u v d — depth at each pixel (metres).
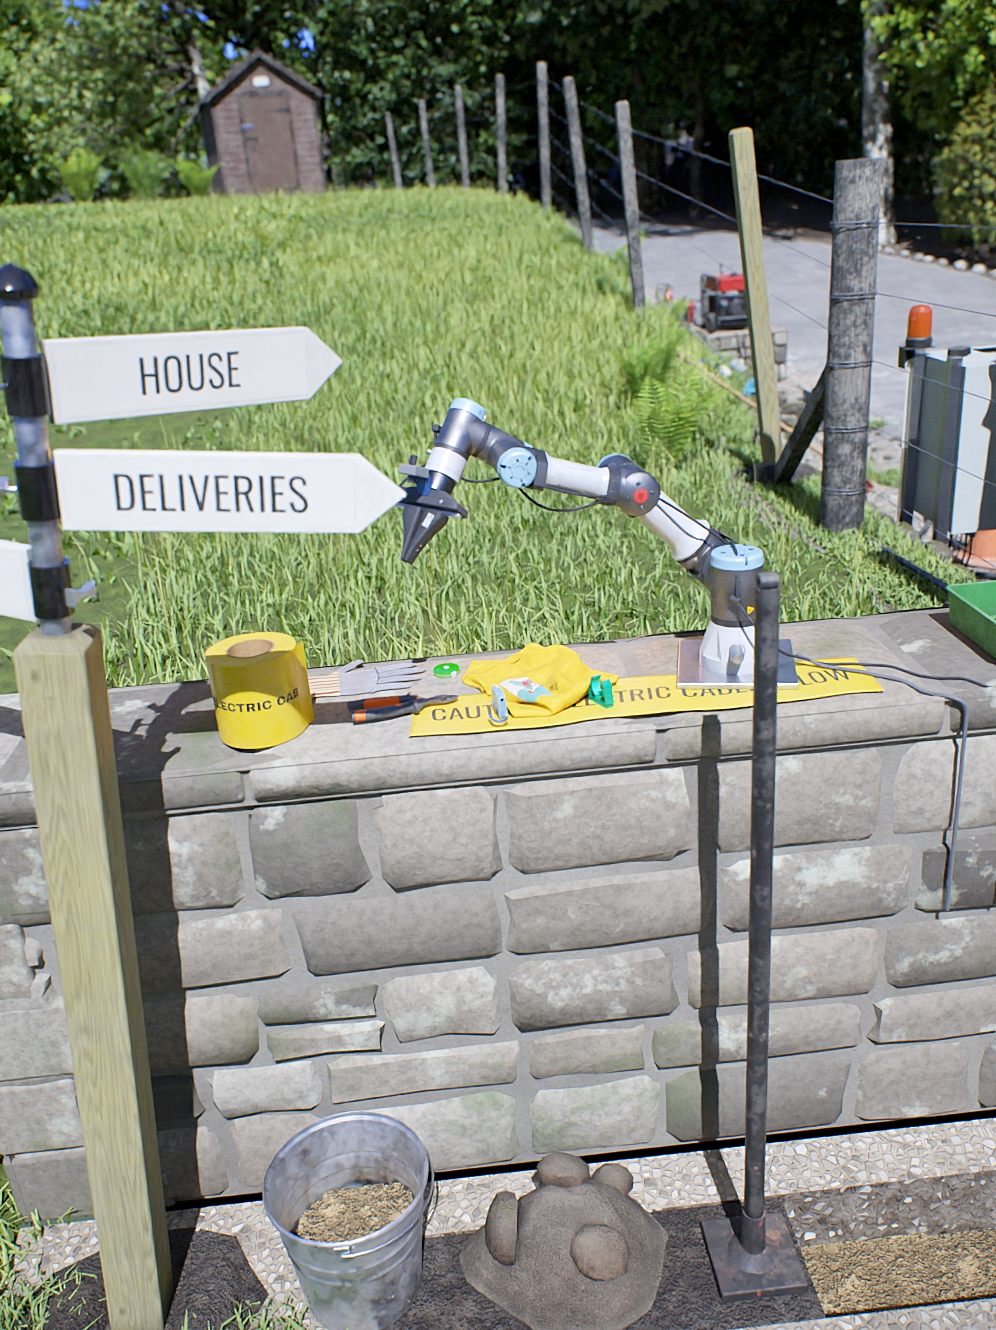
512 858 1.914
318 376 1.605
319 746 1.834
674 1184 2.114
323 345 1.595
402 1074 2.066
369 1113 2.000
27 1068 1.991
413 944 1.952
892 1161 2.125
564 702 1.860
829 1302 2.022
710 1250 1.958
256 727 1.817
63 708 1.458
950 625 2.101
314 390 1.608
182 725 1.941
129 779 1.791
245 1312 1.930
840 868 1.956
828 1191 2.083
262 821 1.839
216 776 1.797
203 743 1.870
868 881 1.972
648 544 3.984
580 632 3.209
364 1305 1.840
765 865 1.622
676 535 1.980
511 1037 2.068
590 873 1.942
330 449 5.524
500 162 12.430
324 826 1.851
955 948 2.044
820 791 1.895
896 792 1.921
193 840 1.846
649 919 1.972
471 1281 1.953
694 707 1.852
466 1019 2.029
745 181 4.352
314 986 1.989
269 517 1.417
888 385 9.618
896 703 1.836
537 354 6.732
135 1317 1.891
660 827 1.896
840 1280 2.061
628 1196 2.024
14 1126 2.039
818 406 4.060
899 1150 2.148
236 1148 2.122
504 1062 2.072
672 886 1.947
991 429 3.915
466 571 3.788
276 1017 1.993
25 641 1.432
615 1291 1.866
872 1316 1.842
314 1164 1.991
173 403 1.468
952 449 3.964
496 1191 2.129
